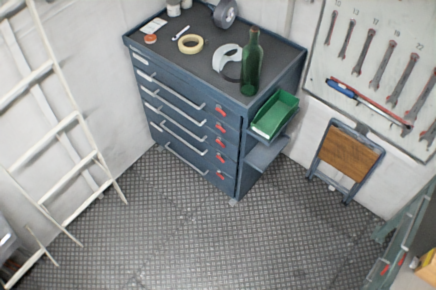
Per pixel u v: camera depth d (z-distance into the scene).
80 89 1.473
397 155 1.466
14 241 1.068
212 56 1.418
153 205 2.030
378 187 1.812
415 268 0.919
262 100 1.307
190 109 1.528
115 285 1.741
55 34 1.191
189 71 1.367
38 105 1.296
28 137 1.349
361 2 1.066
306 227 1.947
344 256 1.837
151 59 1.450
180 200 2.051
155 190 2.088
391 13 1.012
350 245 1.874
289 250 1.869
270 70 1.372
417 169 1.514
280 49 1.449
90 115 1.624
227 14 1.520
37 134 1.388
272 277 1.780
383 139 1.560
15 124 1.250
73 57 1.336
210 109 1.409
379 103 1.314
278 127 1.313
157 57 1.404
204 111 1.454
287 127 2.030
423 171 1.492
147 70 1.551
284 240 1.904
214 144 1.605
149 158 2.221
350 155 1.596
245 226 1.956
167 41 1.480
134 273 1.787
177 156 2.053
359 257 1.828
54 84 1.328
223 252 1.866
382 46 1.129
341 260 1.823
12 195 1.421
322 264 1.815
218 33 1.512
